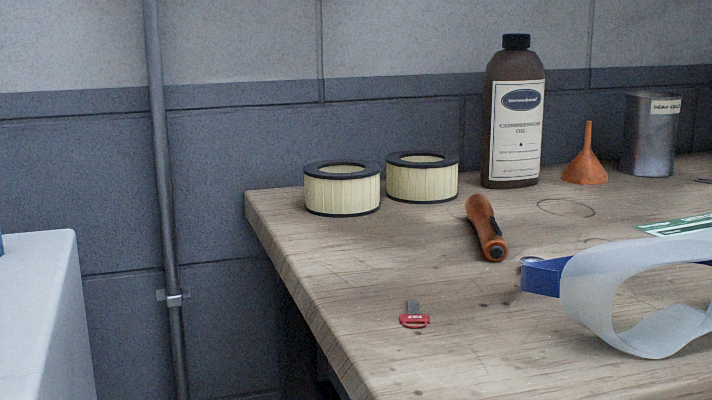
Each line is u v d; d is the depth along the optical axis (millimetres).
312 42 895
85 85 827
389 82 938
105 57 826
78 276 788
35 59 803
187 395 939
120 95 841
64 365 603
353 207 792
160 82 826
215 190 905
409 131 965
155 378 946
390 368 461
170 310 903
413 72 946
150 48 812
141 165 869
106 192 865
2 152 817
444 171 838
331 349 527
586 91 1033
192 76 861
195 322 943
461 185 928
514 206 828
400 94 947
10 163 823
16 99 807
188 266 920
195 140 881
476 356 475
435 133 977
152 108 832
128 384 937
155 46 813
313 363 929
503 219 778
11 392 453
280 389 965
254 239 938
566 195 873
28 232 784
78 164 846
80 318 766
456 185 869
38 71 808
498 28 967
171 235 876
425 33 937
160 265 909
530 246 690
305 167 824
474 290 585
